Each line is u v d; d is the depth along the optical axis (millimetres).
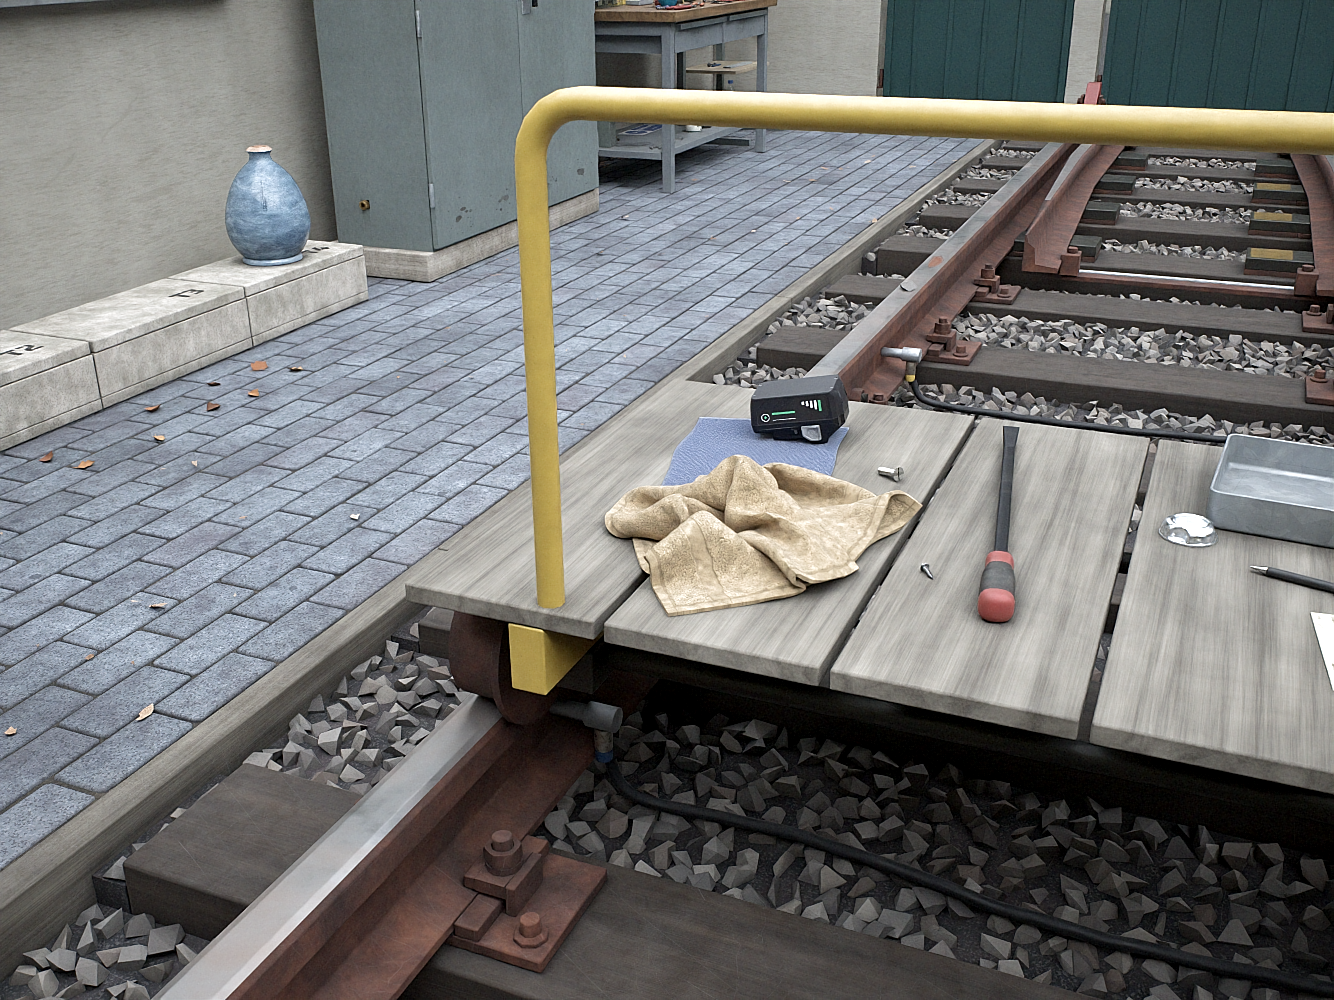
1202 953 1427
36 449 3202
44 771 1968
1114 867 1577
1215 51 7181
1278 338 3423
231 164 4485
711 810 1630
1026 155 6188
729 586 1330
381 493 2930
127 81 4019
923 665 1194
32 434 3267
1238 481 1567
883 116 1000
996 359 3240
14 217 3719
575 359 3822
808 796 1713
